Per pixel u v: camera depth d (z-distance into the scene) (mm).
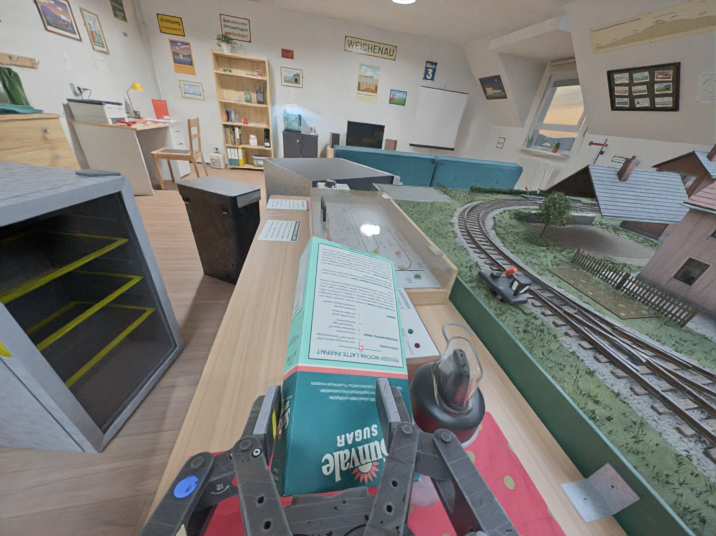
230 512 232
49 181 743
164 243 2165
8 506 763
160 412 1031
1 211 576
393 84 4710
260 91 4212
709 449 274
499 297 483
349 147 2077
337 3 3500
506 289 487
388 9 3480
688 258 546
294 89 4463
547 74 4216
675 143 2765
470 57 4618
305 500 101
